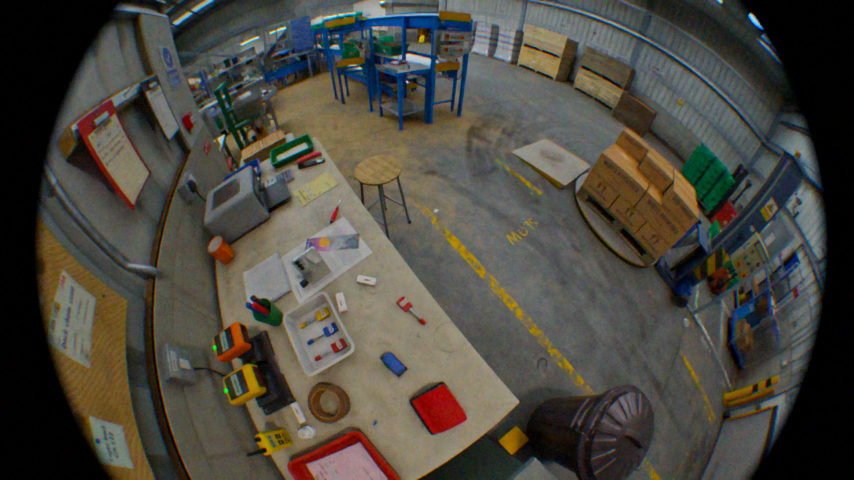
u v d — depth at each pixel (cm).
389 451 40.7
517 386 124.5
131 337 15.7
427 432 44.3
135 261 24.7
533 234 194.9
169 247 39.6
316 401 44.7
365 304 63.1
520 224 200.7
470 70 532.9
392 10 787.9
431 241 185.6
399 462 39.1
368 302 63.5
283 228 77.0
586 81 539.3
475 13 765.0
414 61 262.9
